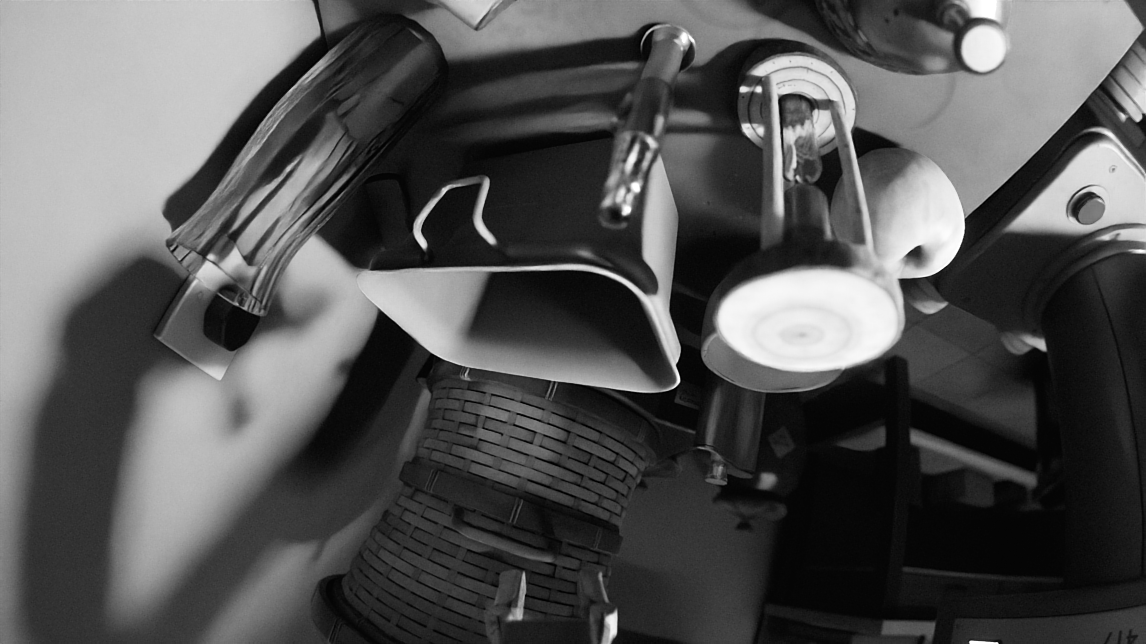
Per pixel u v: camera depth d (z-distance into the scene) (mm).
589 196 251
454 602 317
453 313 364
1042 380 870
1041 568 1152
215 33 182
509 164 316
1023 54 126
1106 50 87
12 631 79
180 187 208
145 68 147
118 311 184
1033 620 146
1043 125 147
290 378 415
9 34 60
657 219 271
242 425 346
